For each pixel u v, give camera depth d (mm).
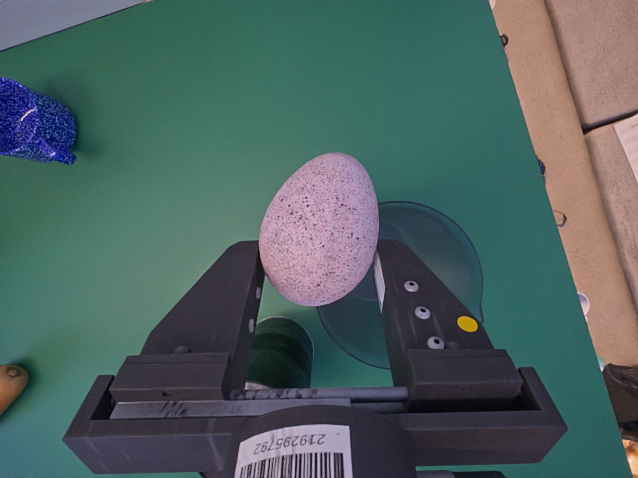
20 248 488
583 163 1173
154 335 131
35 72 478
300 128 482
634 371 1175
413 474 93
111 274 490
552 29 1157
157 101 480
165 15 475
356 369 497
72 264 489
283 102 481
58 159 420
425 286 152
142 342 494
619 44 1123
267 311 493
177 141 482
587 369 499
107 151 482
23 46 476
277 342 394
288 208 155
